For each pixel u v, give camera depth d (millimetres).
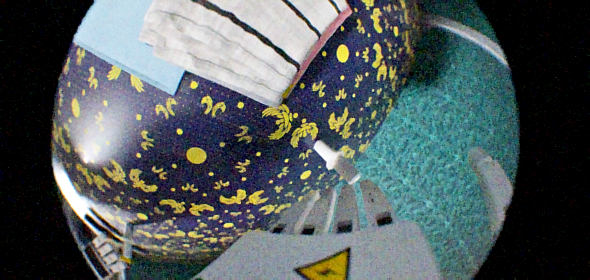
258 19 55
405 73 222
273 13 56
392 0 81
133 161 65
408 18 117
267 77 82
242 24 53
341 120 177
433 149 163
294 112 130
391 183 228
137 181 73
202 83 76
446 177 119
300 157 177
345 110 169
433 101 172
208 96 83
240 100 98
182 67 57
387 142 264
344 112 170
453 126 121
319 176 244
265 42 67
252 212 208
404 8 96
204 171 116
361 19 94
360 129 225
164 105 67
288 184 204
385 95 213
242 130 114
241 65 71
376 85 177
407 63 204
